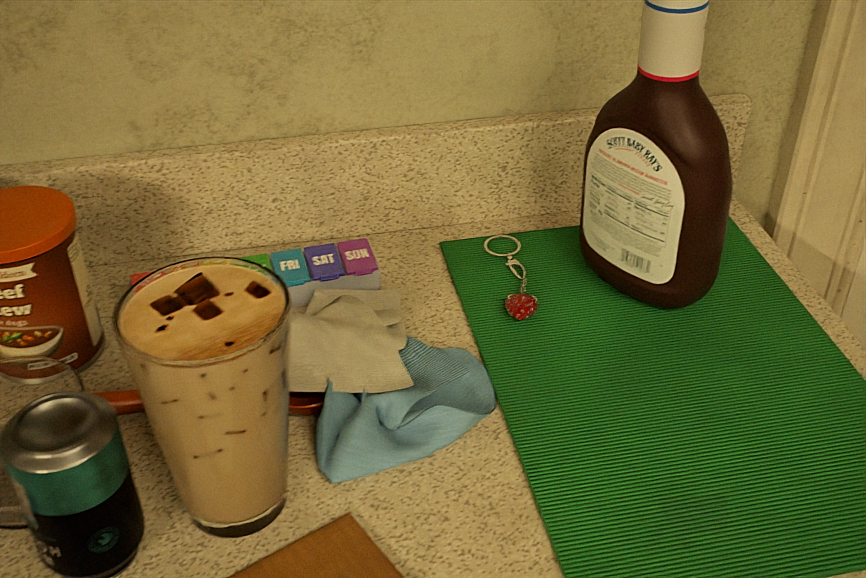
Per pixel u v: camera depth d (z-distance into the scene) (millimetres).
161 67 721
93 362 690
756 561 551
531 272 773
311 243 812
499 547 563
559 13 762
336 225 810
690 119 647
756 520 574
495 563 555
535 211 843
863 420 641
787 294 750
